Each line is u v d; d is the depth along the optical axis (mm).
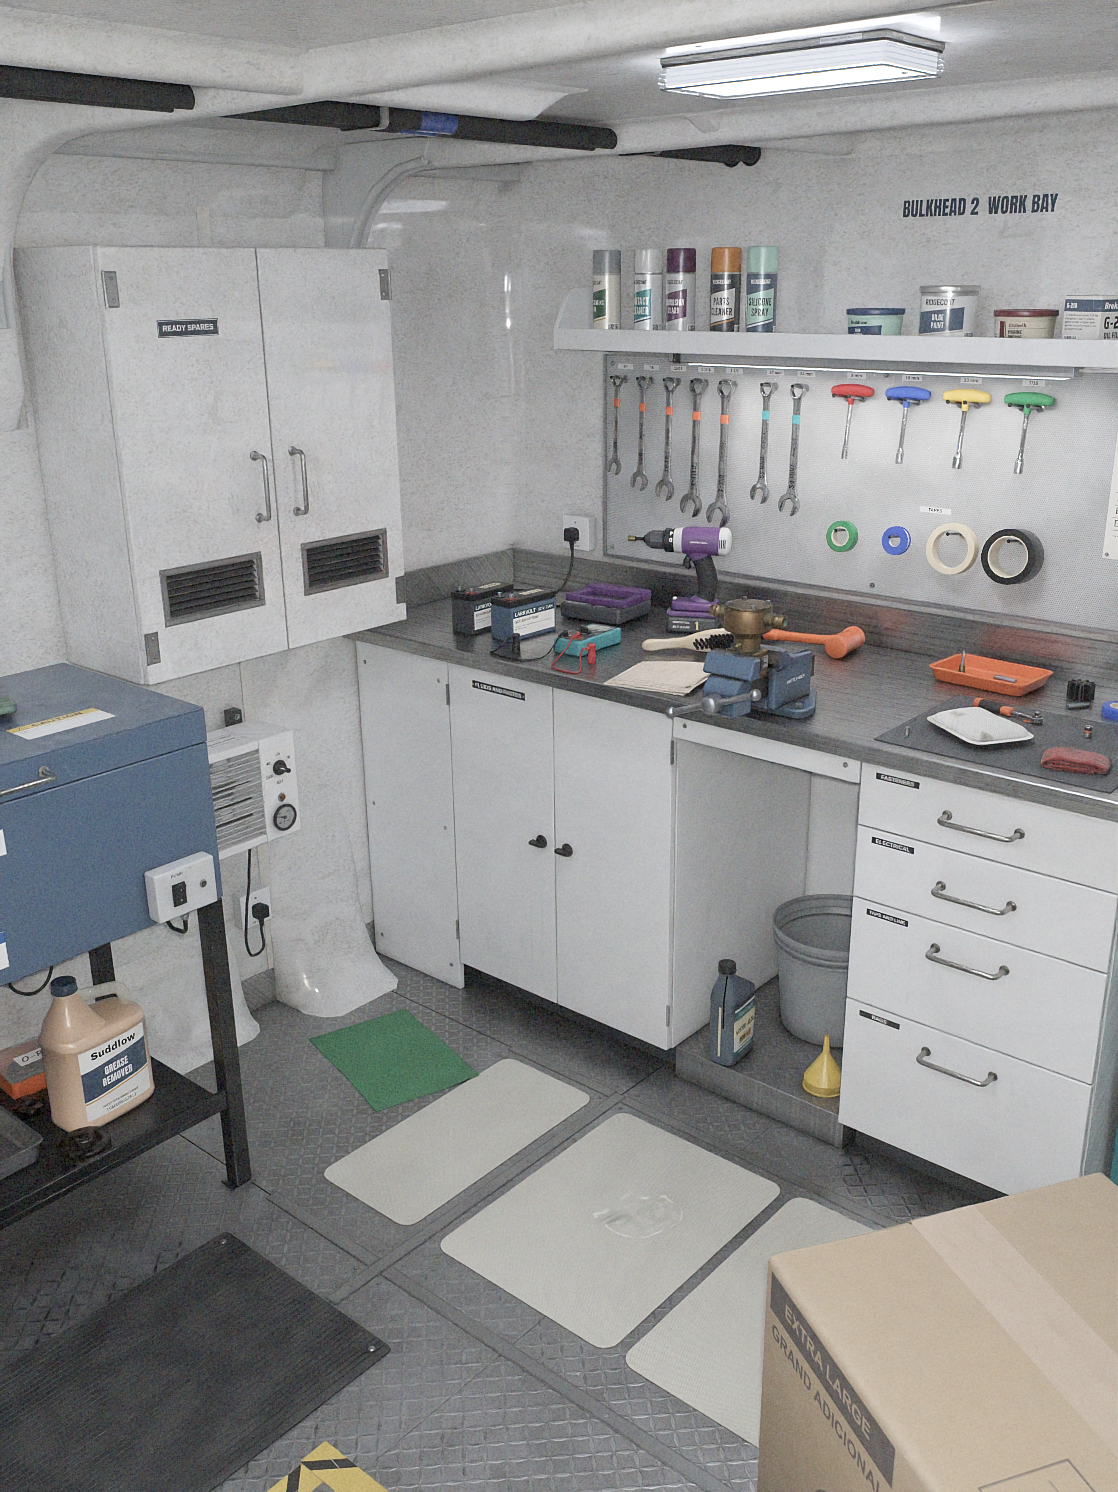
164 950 3045
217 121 2424
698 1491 1976
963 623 2836
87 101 1809
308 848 3305
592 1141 2772
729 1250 2462
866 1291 1629
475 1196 2611
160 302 2387
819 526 3019
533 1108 2884
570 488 3463
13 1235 2521
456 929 3312
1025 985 2337
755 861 3074
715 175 2959
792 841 3189
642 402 3177
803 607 3081
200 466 2520
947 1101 2506
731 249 2866
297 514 2710
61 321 2403
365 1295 2363
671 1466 2015
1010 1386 1488
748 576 3151
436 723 3168
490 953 3259
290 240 2906
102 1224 2548
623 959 2966
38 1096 2572
